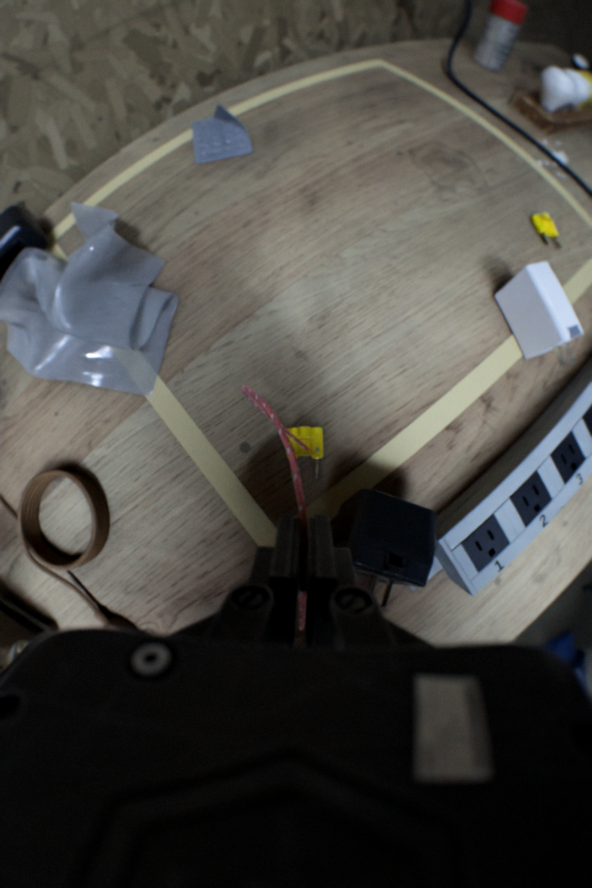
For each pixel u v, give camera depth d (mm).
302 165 255
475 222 230
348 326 256
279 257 263
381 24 183
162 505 284
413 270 244
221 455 275
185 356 278
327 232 255
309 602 88
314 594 87
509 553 201
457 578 220
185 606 283
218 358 273
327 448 262
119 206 286
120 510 290
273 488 269
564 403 203
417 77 218
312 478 264
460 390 242
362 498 197
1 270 267
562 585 227
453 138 223
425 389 248
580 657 879
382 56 222
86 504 296
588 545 221
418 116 227
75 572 300
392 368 252
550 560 230
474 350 239
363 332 254
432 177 233
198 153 269
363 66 230
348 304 255
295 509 267
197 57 206
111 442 290
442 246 238
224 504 276
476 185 225
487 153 217
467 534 207
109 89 205
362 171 246
